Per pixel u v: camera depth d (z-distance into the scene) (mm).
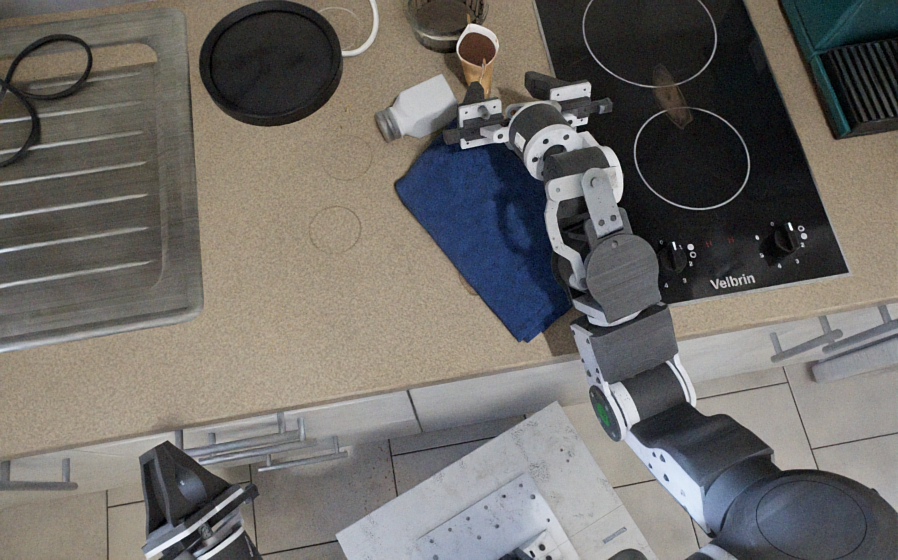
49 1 840
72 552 1485
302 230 762
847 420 1610
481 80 777
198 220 763
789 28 865
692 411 572
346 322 729
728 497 451
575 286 555
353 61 837
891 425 1608
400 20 858
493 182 721
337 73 807
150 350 715
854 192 791
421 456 1566
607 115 812
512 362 718
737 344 1021
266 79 808
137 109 814
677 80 831
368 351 719
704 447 489
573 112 639
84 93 820
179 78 820
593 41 847
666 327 564
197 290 733
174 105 809
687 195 780
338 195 777
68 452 849
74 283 741
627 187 782
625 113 814
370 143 800
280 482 1541
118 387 701
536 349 723
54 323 720
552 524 1067
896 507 1548
